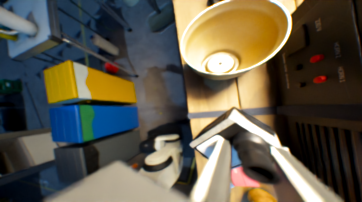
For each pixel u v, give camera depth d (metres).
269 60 0.223
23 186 2.211
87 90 0.729
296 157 0.191
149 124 1.182
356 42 0.099
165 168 0.388
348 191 0.121
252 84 0.234
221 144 0.065
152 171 0.375
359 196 0.112
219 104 0.258
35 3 0.543
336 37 0.112
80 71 0.709
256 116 0.234
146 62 1.170
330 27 0.116
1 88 2.139
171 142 0.723
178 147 0.576
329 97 0.127
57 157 0.731
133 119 1.138
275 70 0.221
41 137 1.014
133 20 1.207
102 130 0.796
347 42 0.104
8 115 2.336
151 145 0.776
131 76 1.240
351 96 0.107
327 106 0.125
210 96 0.264
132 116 1.129
